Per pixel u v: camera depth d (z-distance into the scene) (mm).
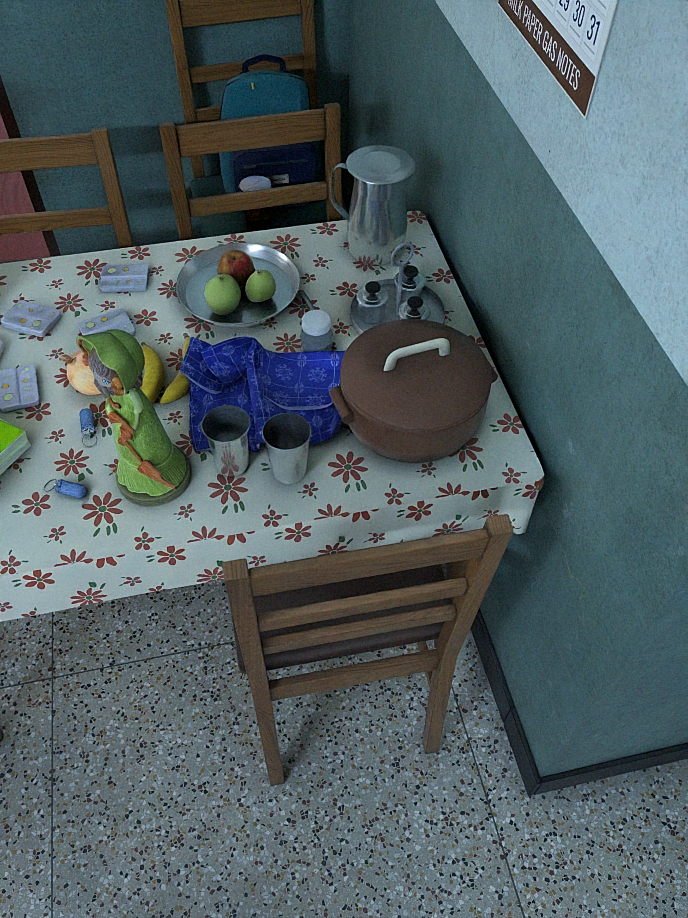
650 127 887
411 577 1516
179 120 2296
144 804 1703
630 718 1436
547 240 1193
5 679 1869
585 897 1602
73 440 1341
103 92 2187
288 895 1600
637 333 986
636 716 1434
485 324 1521
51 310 1519
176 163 1678
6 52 2054
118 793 1716
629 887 1614
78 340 1054
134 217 2513
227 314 1531
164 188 2456
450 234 1638
